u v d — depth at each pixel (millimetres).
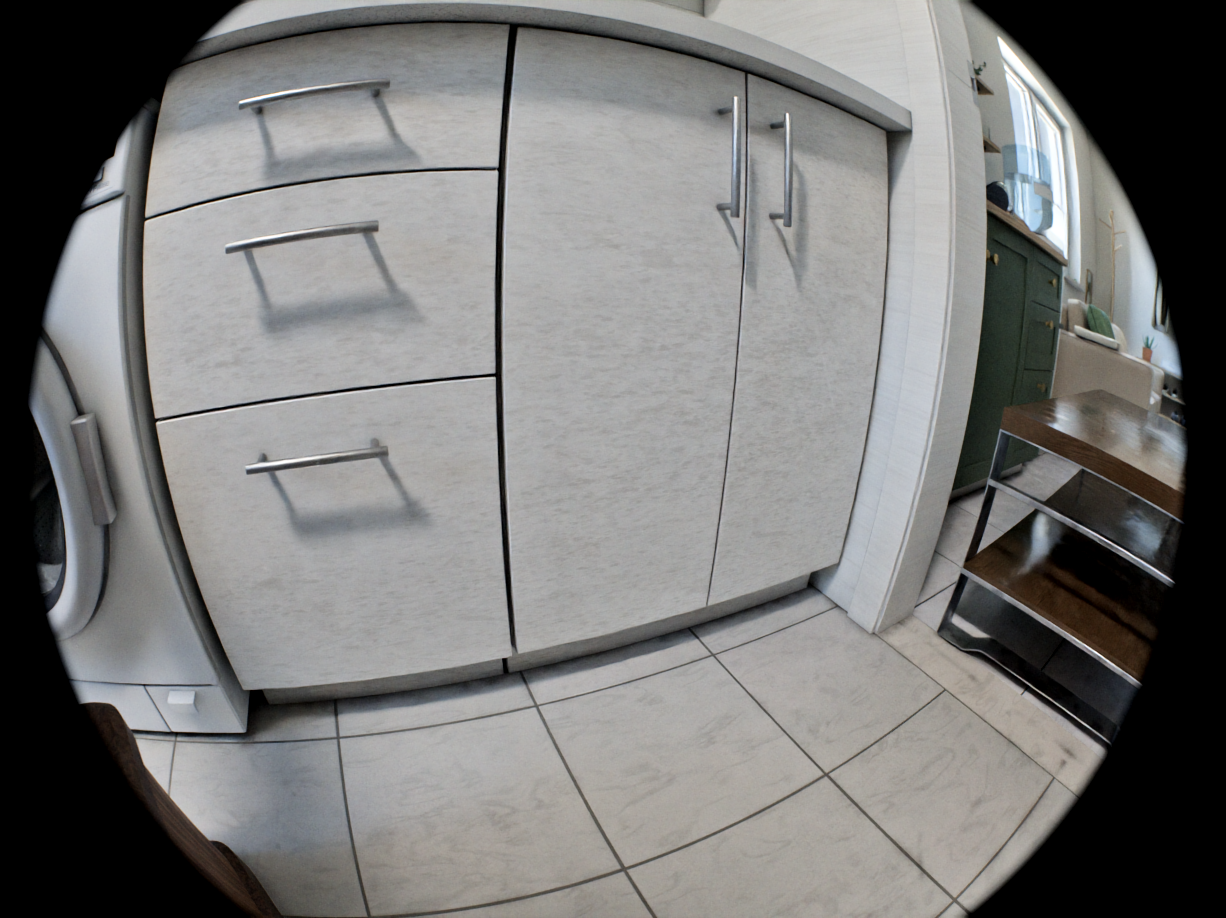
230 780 467
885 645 824
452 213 476
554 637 705
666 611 773
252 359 438
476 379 548
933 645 806
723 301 634
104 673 409
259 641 529
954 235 609
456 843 478
